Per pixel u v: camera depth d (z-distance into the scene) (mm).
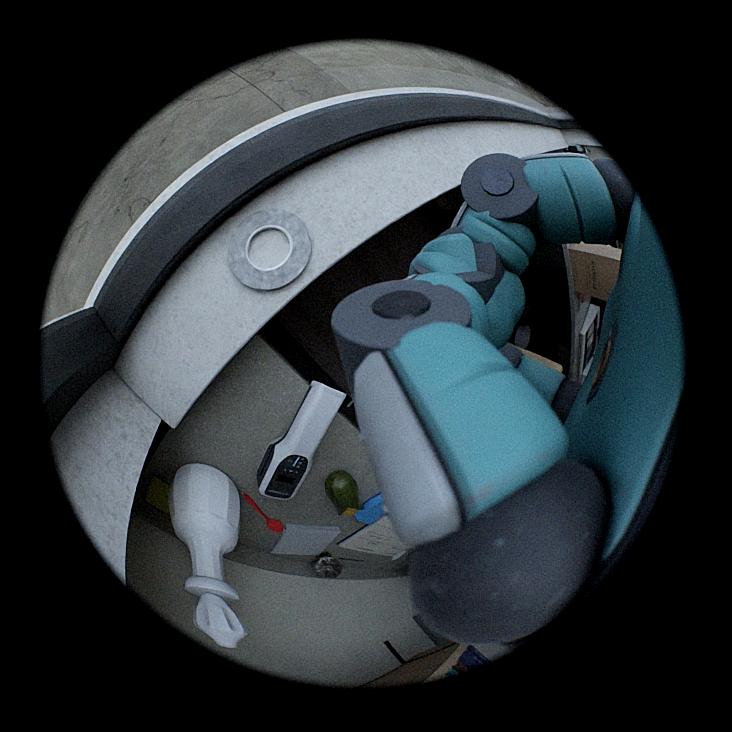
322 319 1252
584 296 796
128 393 169
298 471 331
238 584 291
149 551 174
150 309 167
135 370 174
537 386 70
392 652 263
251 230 185
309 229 214
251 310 220
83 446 68
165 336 184
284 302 232
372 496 517
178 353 197
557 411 61
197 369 212
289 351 535
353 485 403
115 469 95
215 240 178
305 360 724
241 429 331
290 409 355
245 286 209
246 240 187
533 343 1768
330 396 309
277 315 1145
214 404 300
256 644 141
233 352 225
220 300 202
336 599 452
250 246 196
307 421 307
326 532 478
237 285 205
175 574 182
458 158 240
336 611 394
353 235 235
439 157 231
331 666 152
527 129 258
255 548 435
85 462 62
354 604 468
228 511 265
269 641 169
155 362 185
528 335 1737
